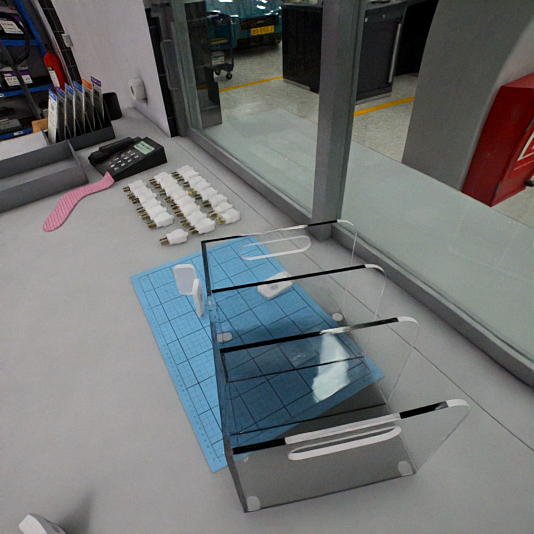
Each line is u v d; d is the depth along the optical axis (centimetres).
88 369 60.7
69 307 72.0
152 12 103.6
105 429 52.6
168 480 46.9
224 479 46.6
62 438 51.8
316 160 71.5
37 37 371.7
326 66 58.8
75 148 131.2
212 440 50.3
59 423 53.6
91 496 45.7
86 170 118.6
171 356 61.3
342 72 58.3
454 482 44.2
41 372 60.7
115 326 67.5
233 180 106.7
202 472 47.4
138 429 52.4
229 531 42.0
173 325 66.3
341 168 72.8
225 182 106.1
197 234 87.6
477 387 53.4
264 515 43.1
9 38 364.1
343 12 52.0
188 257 80.8
